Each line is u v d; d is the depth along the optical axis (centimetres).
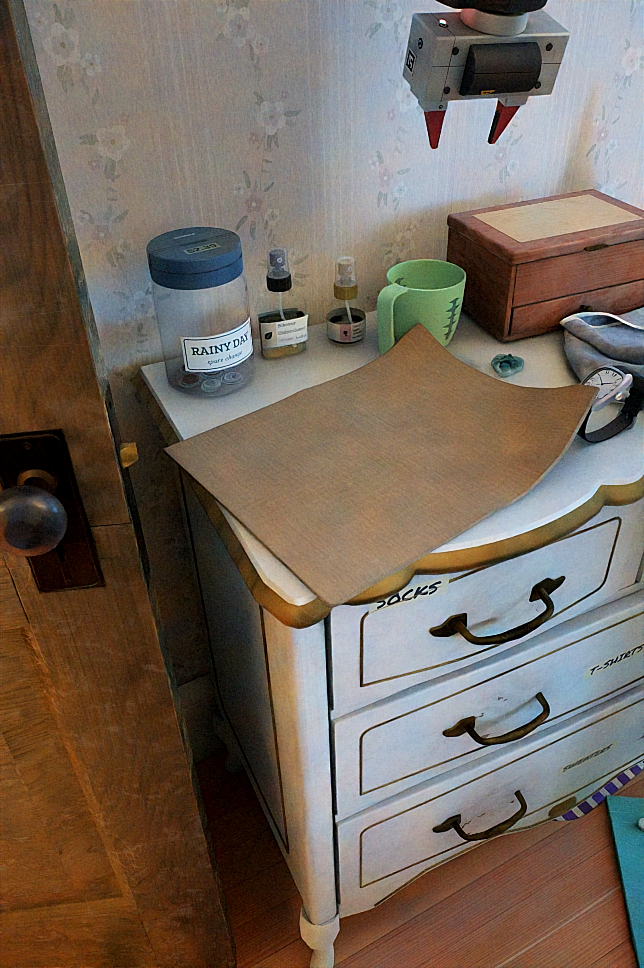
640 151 113.4
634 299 94.8
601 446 74.4
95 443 54.2
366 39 85.5
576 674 89.8
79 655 66.7
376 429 76.8
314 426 77.9
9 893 89.3
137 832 84.3
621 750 108.1
